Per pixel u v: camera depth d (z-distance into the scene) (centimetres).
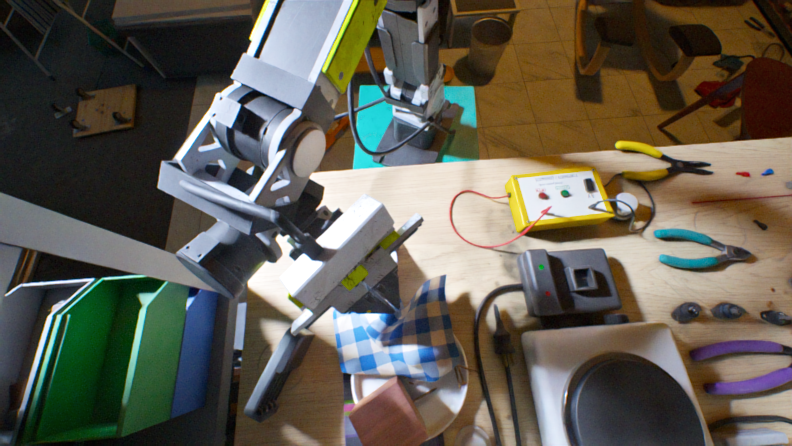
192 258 23.3
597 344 40.8
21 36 199.2
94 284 42.6
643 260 50.9
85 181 161.6
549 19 197.2
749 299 48.5
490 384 44.9
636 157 57.6
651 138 165.4
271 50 23.0
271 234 25.3
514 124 169.8
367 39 24.7
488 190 55.7
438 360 42.6
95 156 166.8
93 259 28.9
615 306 45.6
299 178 25.0
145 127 172.9
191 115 175.3
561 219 49.1
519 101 175.2
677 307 47.7
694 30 150.4
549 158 57.8
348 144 167.0
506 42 159.9
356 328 46.2
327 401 44.5
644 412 36.8
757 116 115.4
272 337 47.6
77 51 193.8
